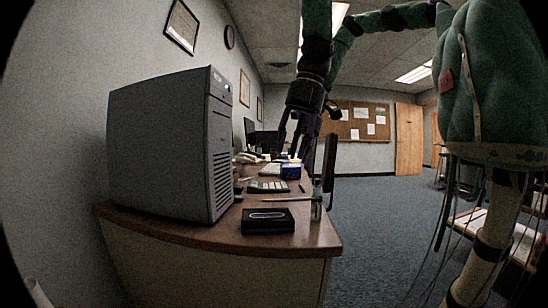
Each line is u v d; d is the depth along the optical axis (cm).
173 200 40.0
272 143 286.8
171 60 88.0
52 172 22.5
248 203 58.4
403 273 92.4
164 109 38.8
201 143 38.6
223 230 38.5
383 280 92.0
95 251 35.0
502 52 6.2
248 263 34.0
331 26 34.8
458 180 23.4
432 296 58.3
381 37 201.9
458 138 22.3
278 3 157.9
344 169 472.9
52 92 20.2
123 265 37.9
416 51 210.8
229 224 41.9
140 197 40.8
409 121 434.6
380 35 197.4
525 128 5.2
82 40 26.6
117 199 41.8
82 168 36.3
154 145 39.5
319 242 33.5
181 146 39.0
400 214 199.8
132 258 37.0
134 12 47.6
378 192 312.0
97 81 40.1
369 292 84.0
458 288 17.7
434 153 522.5
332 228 39.3
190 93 38.2
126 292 42.7
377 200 267.8
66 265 18.9
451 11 21.1
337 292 90.5
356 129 463.2
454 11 20.4
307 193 69.9
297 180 94.2
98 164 44.4
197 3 100.7
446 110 25.6
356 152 468.2
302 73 37.5
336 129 467.1
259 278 34.1
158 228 34.8
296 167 95.0
